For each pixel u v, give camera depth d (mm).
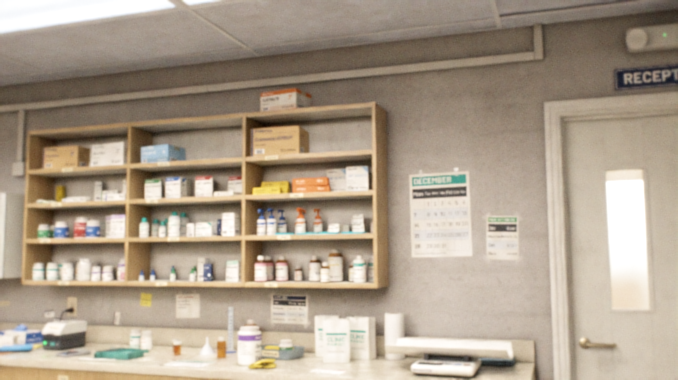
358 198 3373
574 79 3110
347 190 3273
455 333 3184
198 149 3735
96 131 3791
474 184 3219
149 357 3273
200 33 3299
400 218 3324
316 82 3543
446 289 3217
